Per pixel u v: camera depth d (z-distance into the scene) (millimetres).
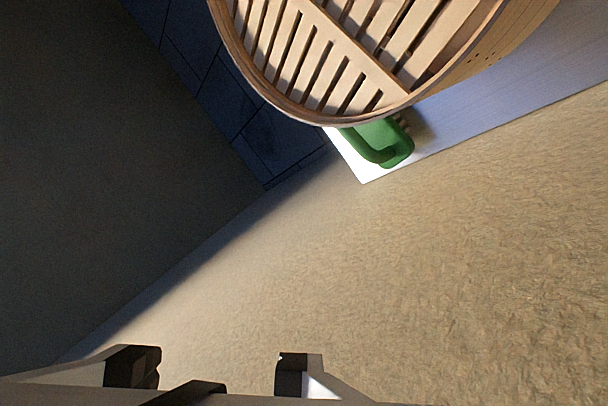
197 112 2111
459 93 338
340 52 209
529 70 290
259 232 790
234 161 2174
